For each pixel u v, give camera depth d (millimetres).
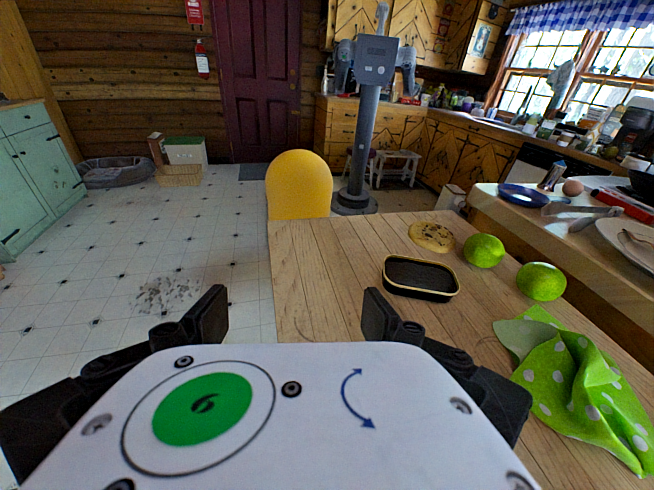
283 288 290
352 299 288
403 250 382
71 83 1988
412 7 2131
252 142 2856
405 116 2601
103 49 1925
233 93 2472
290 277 307
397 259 334
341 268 331
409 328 104
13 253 1230
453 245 392
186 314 94
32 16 1607
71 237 1506
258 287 1349
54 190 1579
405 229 437
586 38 1552
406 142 2786
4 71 1476
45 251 1365
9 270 1200
